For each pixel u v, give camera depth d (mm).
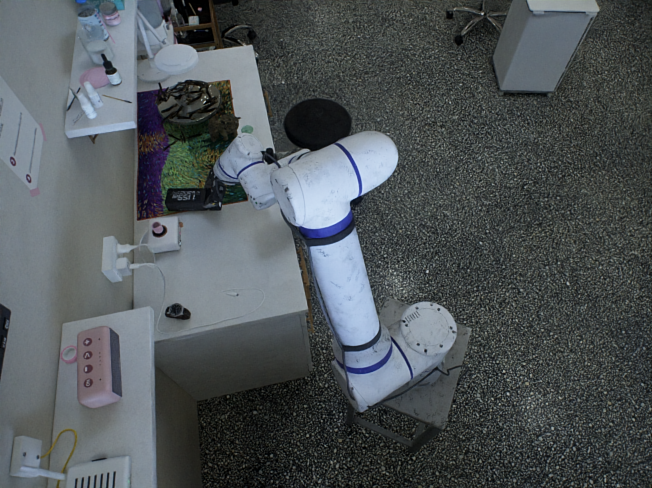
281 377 2003
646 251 2433
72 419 881
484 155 2793
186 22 2426
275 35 3426
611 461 1894
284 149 2815
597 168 2739
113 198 1457
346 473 1869
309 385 2056
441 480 1856
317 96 3070
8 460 735
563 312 2246
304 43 3375
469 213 2562
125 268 1287
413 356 1216
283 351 1718
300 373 2017
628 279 2344
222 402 2016
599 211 2571
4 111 916
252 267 1513
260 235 1580
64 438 863
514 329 2199
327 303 1049
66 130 1180
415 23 3510
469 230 2501
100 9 1377
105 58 1209
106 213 1371
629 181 2687
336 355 1159
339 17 3549
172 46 1660
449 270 2369
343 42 3383
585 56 3302
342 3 3650
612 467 1883
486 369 2096
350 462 1890
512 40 2849
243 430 1955
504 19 3541
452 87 3121
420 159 2774
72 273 1079
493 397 2030
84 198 1231
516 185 2669
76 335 971
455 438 1940
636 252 2429
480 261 2398
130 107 1226
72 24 1391
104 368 867
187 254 1539
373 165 880
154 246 1498
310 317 1856
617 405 2013
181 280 1487
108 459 819
